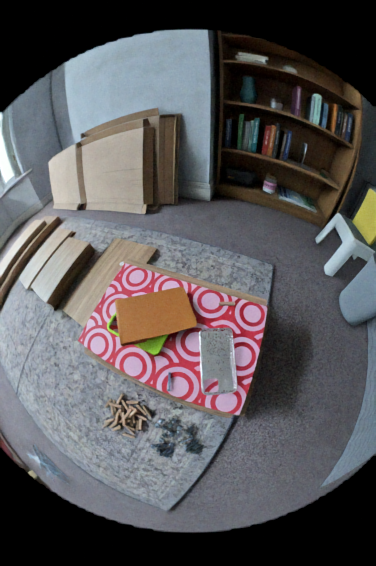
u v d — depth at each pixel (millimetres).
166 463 240
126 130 549
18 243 709
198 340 344
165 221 811
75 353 434
